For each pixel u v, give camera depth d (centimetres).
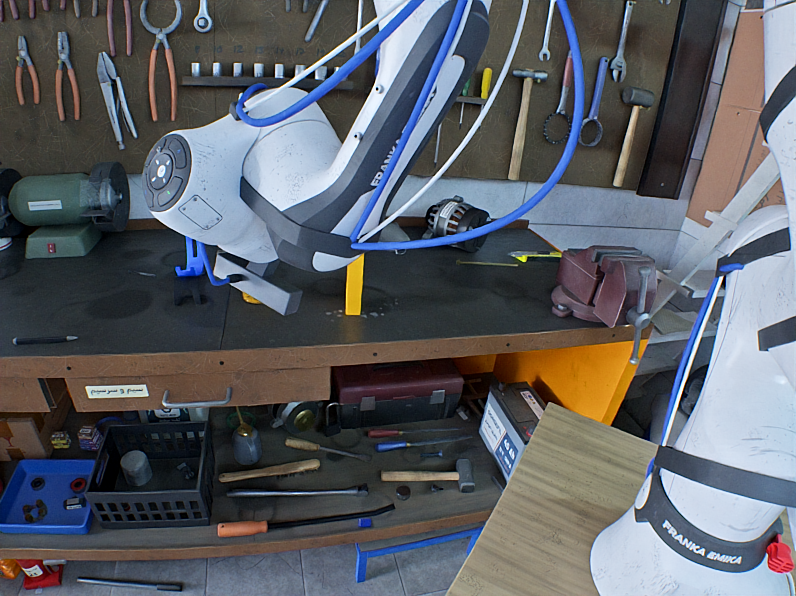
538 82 113.4
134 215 113.4
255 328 77.0
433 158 122.7
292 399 79.7
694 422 32.2
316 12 96.3
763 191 84.7
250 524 100.2
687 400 114.8
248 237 44.0
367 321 82.6
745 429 27.8
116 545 91.6
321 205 33.2
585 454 56.2
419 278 101.2
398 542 113.9
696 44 123.6
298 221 33.8
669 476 33.9
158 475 111.6
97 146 99.3
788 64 19.2
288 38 99.1
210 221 37.8
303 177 34.3
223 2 91.4
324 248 34.7
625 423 188.3
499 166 128.4
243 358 71.5
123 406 72.0
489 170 128.3
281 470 116.3
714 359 31.7
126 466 103.7
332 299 88.8
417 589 117.6
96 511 90.6
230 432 130.6
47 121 92.7
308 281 94.9
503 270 109.9
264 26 96.4
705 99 133.3
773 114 21.3
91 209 92.7
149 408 73.4
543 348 86.7
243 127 35.8
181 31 92.1
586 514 47.5
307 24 98.5
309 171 34.5
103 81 91.1
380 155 30.8
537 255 116.9
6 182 88.2
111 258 96.6
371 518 109.5
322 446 130.1
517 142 123.1
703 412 31.1
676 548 31.7
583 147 131.5
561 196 142.4
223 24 93.8
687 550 30.9
